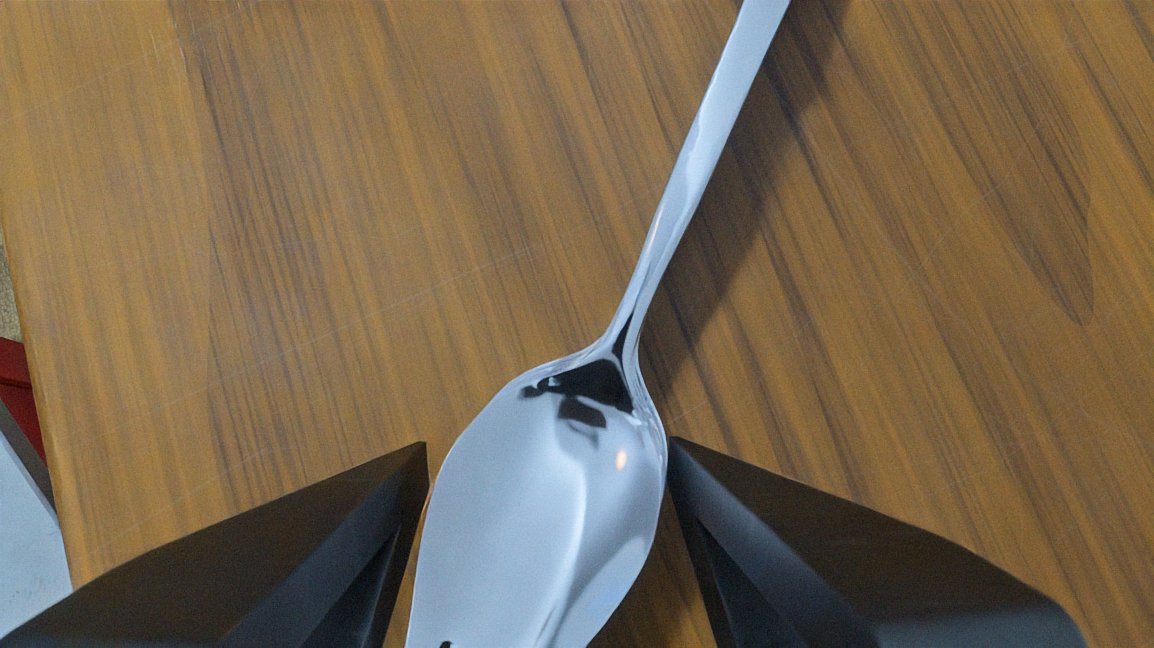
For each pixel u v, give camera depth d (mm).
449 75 172
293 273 161
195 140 168
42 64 171
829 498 106
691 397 157
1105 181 170
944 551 86
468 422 155
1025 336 162
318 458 153
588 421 142
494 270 162
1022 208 168
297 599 85
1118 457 156
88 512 150
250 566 84
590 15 177
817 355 160
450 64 173
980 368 160
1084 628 149
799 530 94
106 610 73
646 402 151
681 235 142
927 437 156
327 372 157
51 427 153
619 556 131
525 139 169
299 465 153
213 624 71
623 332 141
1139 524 153
